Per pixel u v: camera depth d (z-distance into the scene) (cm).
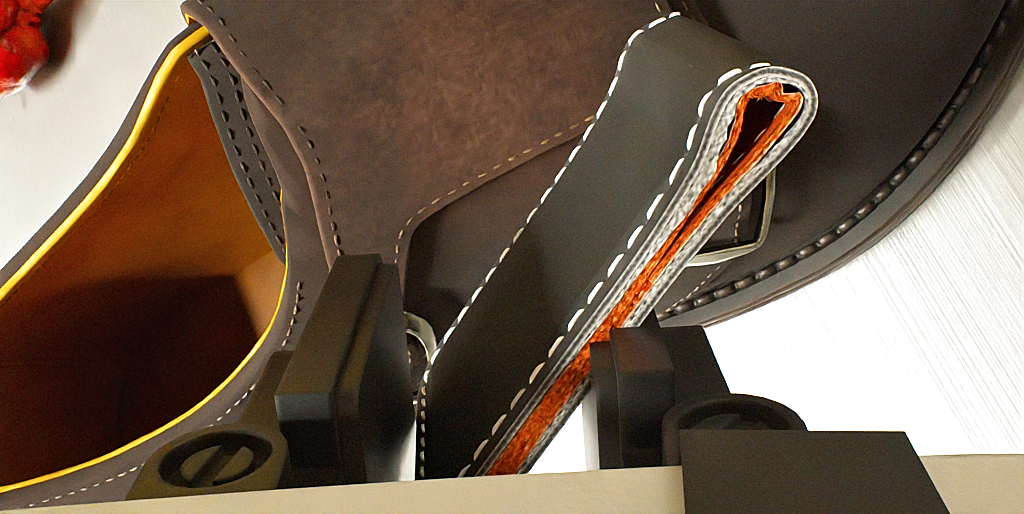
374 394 10.8
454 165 17.4
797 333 23.9
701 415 9.5
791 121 10.0
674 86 11.2
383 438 11.2
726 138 9.9
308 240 17.6
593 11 17.7
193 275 27.3
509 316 12.7
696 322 23.5
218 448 9.3
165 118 19.4
